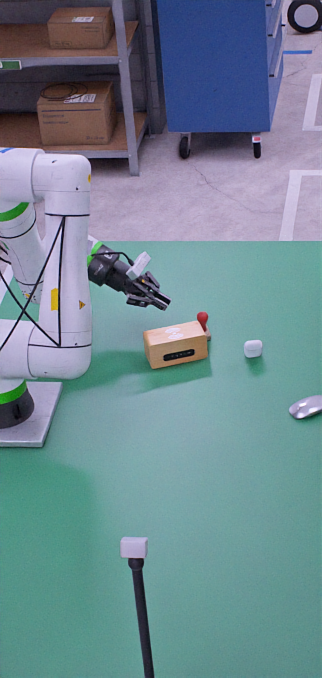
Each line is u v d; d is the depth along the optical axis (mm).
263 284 3863
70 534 3043
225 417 3358
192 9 5792
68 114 6034
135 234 5638
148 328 3720
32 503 3143
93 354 3636
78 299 3213
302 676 2646
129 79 5829
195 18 5811
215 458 3227
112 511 3097
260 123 6026
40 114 6050
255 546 2963
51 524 3077
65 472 3228
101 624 2805
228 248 4048
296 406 3344
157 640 2755
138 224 5708
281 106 6579
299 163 6059
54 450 3302
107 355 3626
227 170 6058
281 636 2737
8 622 2831
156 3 6228
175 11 5808
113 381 3524
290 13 7272
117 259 3672
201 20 5812
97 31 5832
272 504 3074
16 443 3318
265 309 3753
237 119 6032
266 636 2741
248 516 3046
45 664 2725
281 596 2831
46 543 3025
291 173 5980
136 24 6088
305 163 6054
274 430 3299
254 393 3432
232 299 3810
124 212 5806
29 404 3394
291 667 2667
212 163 6127
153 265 4000
